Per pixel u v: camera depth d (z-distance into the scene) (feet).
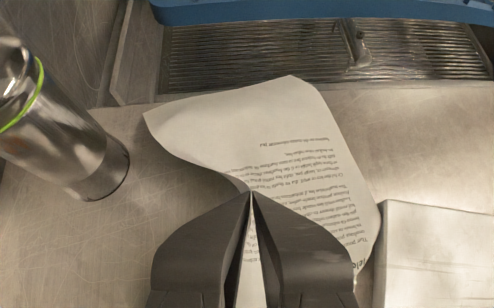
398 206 0.567
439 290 0.497
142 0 0.929
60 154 0.448
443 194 0.634
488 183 0.641
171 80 1.303
